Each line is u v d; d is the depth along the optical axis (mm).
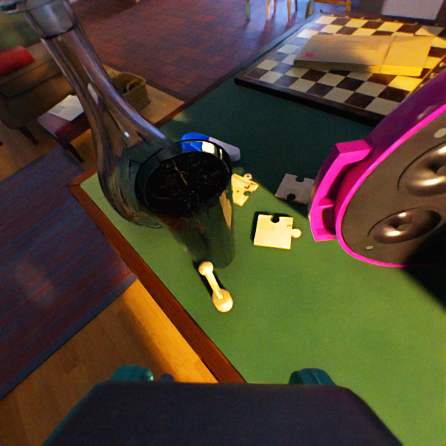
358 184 172
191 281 318
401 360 232
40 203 1584
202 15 2865
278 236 324
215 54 2253
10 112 1765
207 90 564
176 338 972
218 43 2367
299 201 347
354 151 159
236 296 296
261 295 291
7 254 1396
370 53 468
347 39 513
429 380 221
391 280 271
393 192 179
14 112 1787
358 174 168
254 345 264
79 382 955
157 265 341
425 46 446
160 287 321
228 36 2408
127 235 380
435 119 134
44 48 1853
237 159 419
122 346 997
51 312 1139
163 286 321
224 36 2427
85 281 1194
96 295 1141
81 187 467
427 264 268
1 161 1975
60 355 1027
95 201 437
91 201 437
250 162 413
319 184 183
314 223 220
